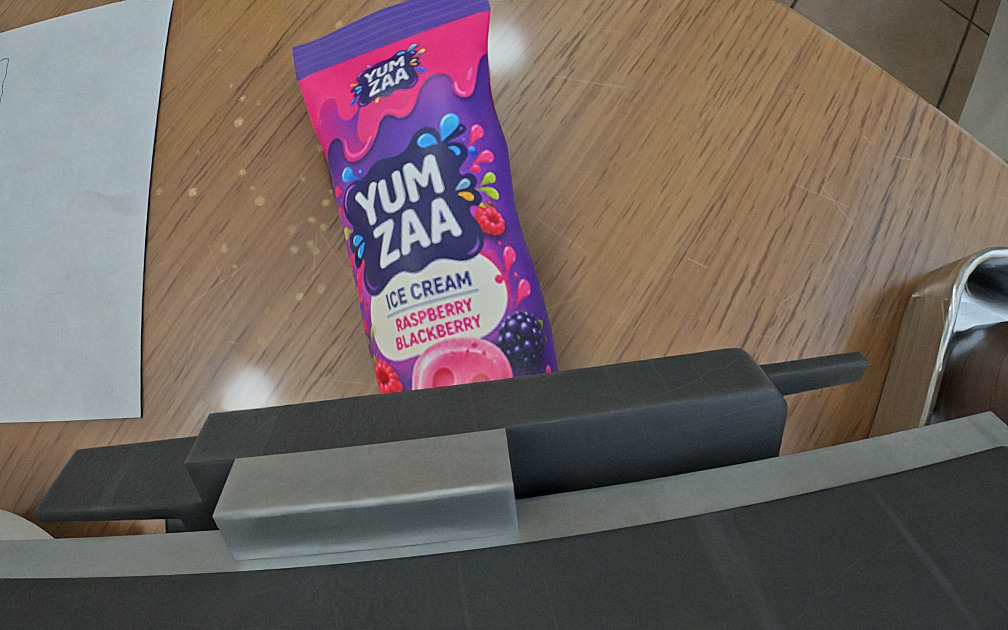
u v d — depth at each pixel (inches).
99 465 2.14
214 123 7.06
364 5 7.33
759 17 7.30
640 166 6.93
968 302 6.50
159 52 7.21
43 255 6.74
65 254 6.74
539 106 7.06
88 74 7.20
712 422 1.99
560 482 2.04
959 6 40.86
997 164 6.98
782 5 7.36
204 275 6.73
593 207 6.85
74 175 6.92
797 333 6.60
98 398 6.44
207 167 6.96
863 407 6.45
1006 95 33.16
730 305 6.65
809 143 6.99
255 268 6.74
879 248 6.77
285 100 7.10
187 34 7.29
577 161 6.94
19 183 6.94
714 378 2.03
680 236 6.79
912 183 6.92
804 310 6.64
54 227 6.81
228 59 7.21
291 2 7.35
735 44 7.22
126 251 6.74
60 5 7.45
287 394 6.50
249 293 6.69
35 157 7.00
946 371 5.90
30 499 6.27
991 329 5.68
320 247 6.78
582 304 6.66
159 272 6.74
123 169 6.93
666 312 6.64
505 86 7.11
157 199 6.89
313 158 6.96
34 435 6.40
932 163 6.96
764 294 6.67
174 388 6.50
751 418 2.00
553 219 6.82
